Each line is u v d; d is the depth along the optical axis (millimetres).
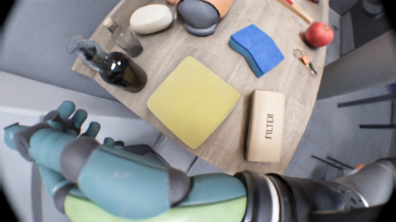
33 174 88
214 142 202
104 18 205
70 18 139
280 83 204
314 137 902
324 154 863
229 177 60
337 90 299
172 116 196
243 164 193
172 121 195
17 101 65
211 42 226
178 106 197
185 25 217
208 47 225
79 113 86
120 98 229
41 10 83
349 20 808
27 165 79
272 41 188
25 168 76
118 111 305
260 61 185
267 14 226
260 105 170
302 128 189
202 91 196
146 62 233
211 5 164
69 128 74
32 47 100
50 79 160
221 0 158
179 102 198
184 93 198
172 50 231
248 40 192
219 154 199
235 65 216
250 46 190
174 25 240
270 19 224
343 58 249
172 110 198
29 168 82
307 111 192
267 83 206
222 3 162
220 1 159
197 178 55
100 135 229
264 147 162
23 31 73
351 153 808
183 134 191
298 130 190
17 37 68
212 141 203
